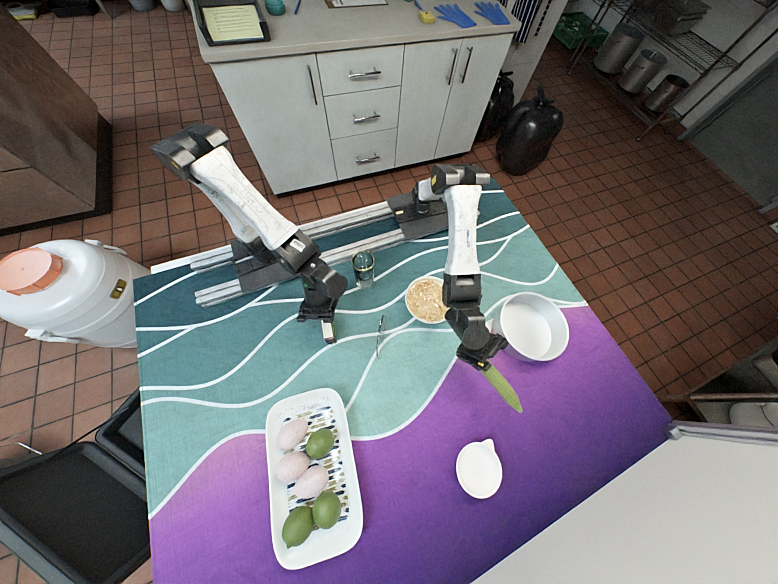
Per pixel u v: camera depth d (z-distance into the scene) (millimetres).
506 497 657
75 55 2297
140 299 770
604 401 777
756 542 414
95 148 1755
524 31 1824
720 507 493
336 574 570
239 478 622
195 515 588
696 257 2021
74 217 1633
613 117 2691
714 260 2026
